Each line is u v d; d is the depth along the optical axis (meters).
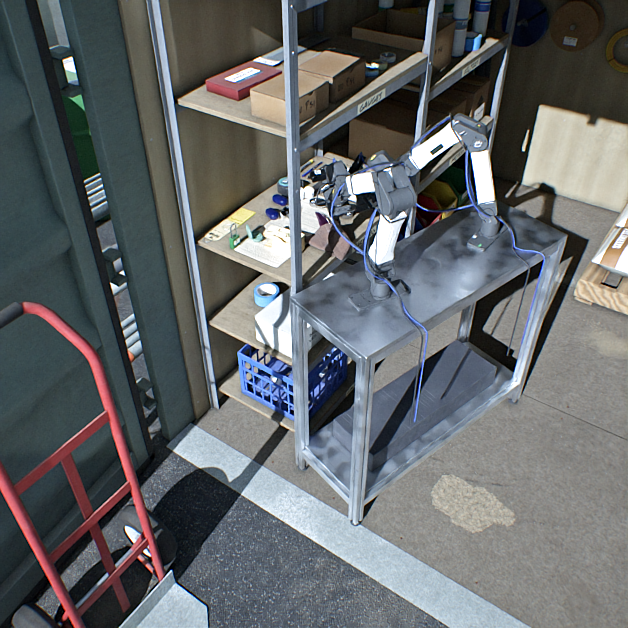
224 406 2.887
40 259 1.806
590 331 3.255
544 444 2.718
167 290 2.356
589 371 3.042
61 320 1.490
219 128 2.250
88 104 1.811
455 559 2.329
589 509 2.482
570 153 4.085
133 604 2.214
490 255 2.235
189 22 1.960
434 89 2.422
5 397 1.864
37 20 1.559
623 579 2.269
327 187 2.158
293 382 2.315
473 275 2.149
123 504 2.513
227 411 2.865
